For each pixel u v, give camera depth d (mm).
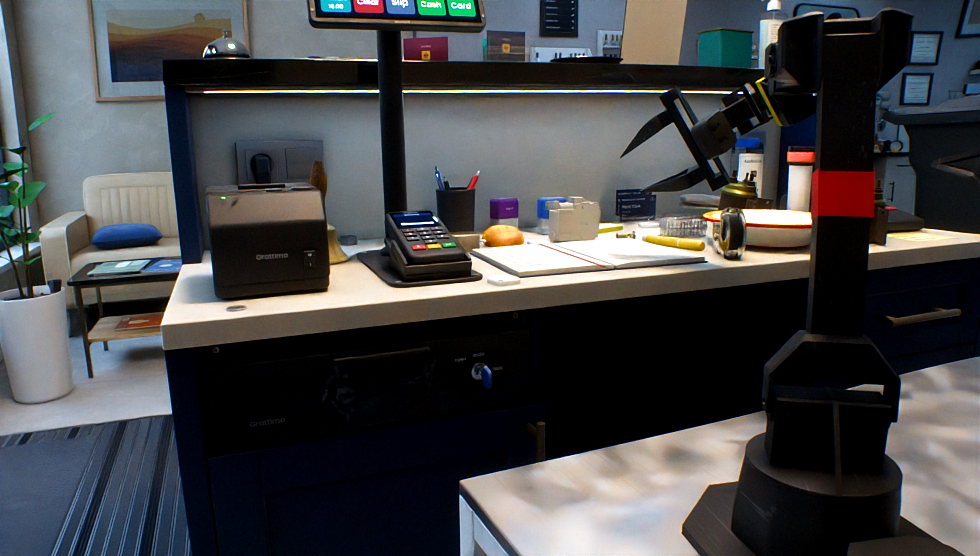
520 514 623
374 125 1254
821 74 501
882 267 1032
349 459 812
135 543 1574
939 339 1132
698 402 1321
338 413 796
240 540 787
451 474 870
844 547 484
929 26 5772
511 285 844
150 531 1630
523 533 592
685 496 645
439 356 824
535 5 4559
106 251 3352
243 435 764
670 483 670
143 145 3946
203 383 850
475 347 838
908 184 5464
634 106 1424
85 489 1830
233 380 748
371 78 1086
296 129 1210
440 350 823
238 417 758
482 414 860
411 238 890
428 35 4365
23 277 3458
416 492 859
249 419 762
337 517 830
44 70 3692
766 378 540
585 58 1265
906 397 858
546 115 1362
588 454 737
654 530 590
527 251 1044
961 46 5937
